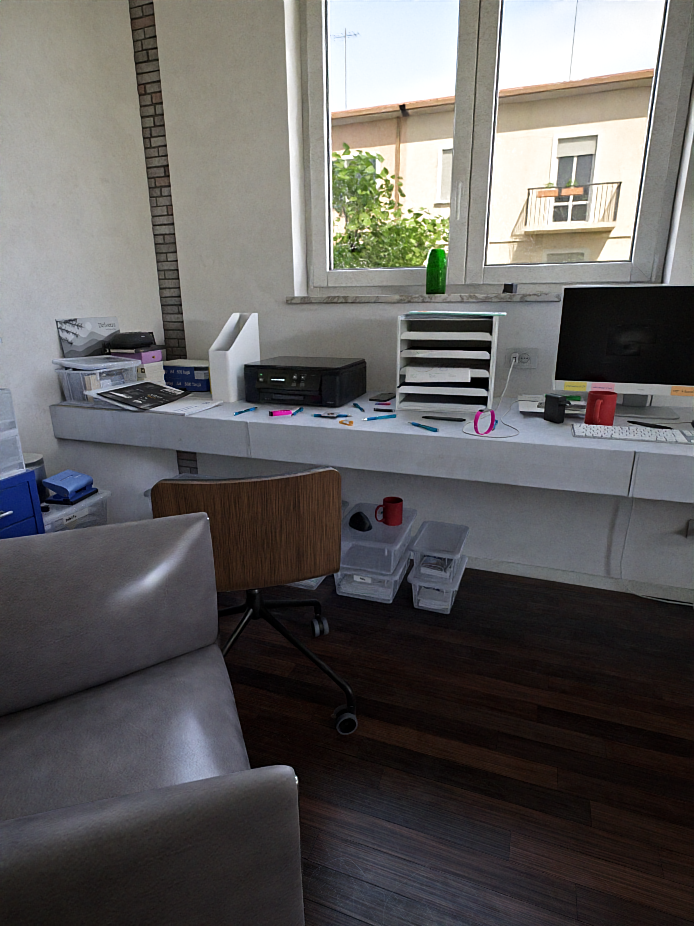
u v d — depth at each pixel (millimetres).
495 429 1570
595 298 1705
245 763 859
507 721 1476
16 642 861
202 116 2179
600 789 1270
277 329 2328
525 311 1963
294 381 1899
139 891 432
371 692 1590
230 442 1753
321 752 1381
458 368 1750
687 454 1305
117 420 1894
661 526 2008
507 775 1309
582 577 2157
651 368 1702
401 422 1670
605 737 1420
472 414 1776
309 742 1412
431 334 1748
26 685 876
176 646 1041
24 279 1853
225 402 2025
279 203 2169
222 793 459
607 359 1741
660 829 1173
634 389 1738
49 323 1963
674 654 1746
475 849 1134
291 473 1227
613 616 1958
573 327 1751
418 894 1049
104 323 2200
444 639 1834
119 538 985
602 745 1394
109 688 937
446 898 1042
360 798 1253
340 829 1179
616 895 1044
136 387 2039
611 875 1081
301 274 2301
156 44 2175
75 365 1900
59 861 409
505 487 2173
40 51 1830
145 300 2421
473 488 2221
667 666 1690
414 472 1558
